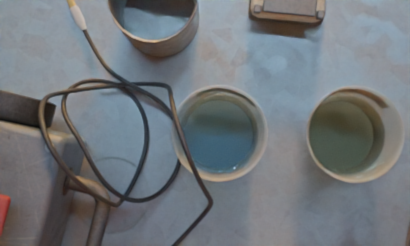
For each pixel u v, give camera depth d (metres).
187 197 0.609
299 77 0.614
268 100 0.613
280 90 0.613
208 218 0.608
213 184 0.610
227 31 0.616
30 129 0.512
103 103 0.613
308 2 0.579
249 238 0.608
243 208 0.609
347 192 0.609
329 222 0.608
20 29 0.616
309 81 0.614
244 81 0.614
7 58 0.615
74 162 0.561
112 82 0.608
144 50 0.592
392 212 0.608
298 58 0.615
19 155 0.507
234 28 0.616
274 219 0.608
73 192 0.589
